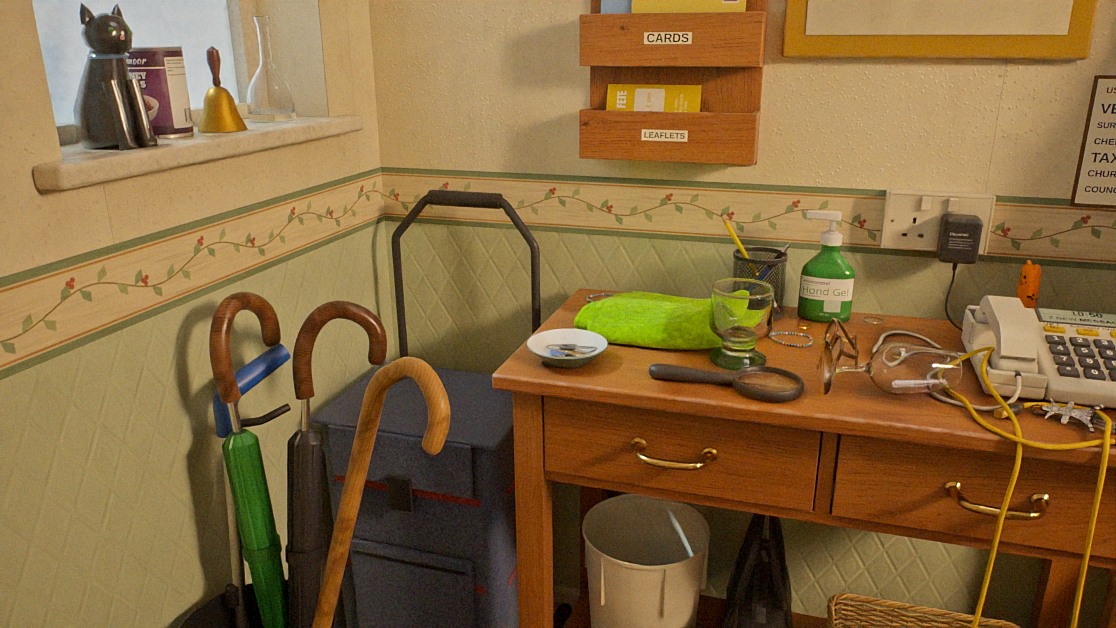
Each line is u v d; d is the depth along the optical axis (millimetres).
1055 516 897
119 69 898
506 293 1460
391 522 1285
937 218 1172
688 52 1171
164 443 1015
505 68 1332
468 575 1258
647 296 1261
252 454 1013
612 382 1006
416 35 1361
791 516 1004
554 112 1329
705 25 1152
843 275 1181
